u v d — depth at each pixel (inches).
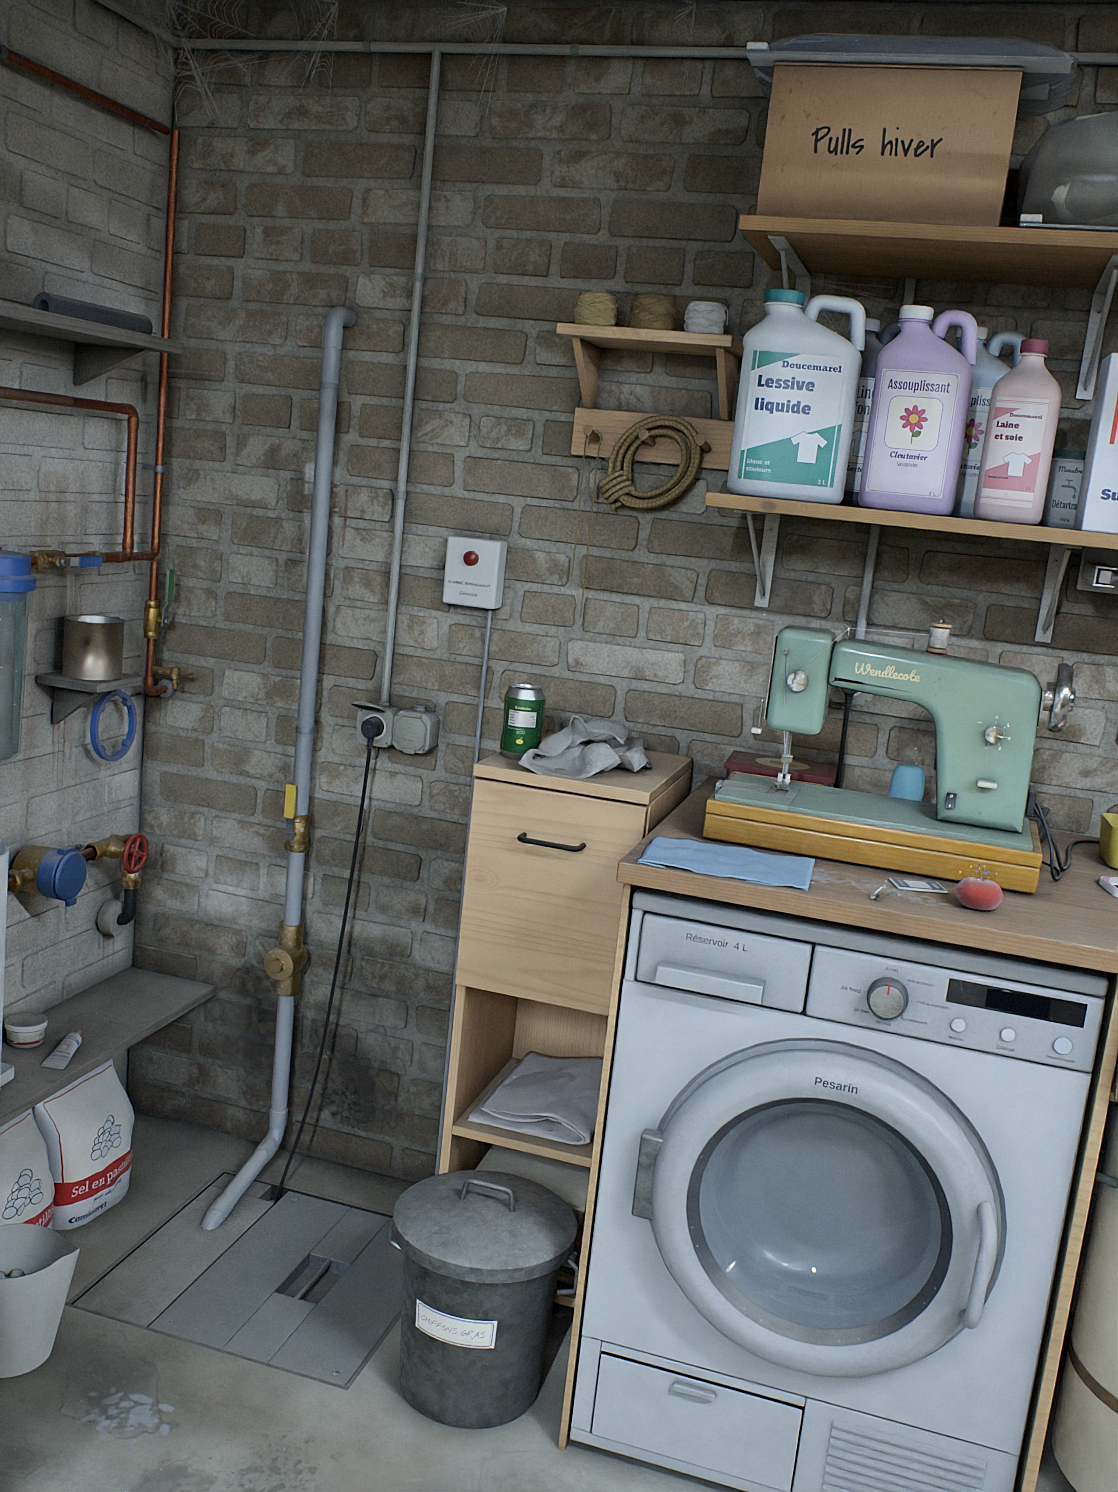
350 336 98.46
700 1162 72.91
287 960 102.94
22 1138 91.72
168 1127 112.15
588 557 95.87
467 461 97.33
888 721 91.77
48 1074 91.48
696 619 94.32
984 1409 71.80
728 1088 71.38
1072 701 73.67
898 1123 69.01
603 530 95.25
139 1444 76.60
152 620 103.10
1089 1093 69.30
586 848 84.20
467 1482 76.29
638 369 92.87
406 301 96.87
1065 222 73.37
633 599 95.54
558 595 96.90
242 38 97.46
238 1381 82.59
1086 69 82.61
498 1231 79.86
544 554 96.76
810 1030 71.43
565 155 92.21
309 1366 84.83
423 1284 79.58
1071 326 84.79
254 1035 109.82
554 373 94.75
